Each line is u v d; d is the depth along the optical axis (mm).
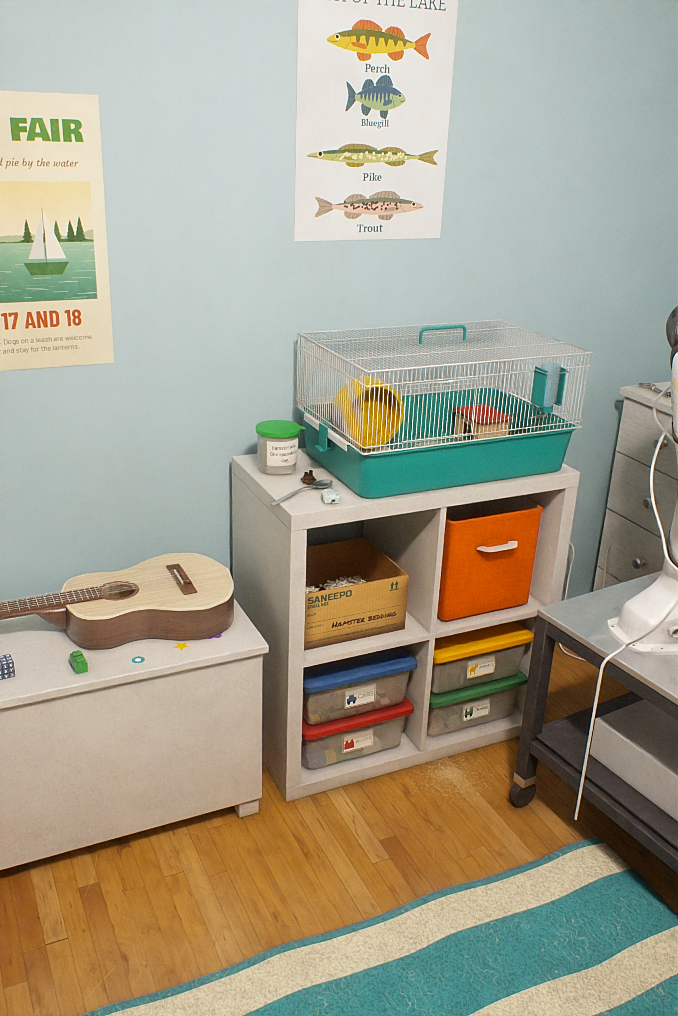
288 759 2248
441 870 2107
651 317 2764
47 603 2014
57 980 1808
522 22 2247
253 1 1973
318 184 2180
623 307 2705
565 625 2043
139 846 2141
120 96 1933
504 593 2391
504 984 1829
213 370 2244
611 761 2099
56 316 2041
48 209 1954
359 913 1985
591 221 2546
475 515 2595
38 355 2056
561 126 2397
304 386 2264
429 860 2134
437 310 2445
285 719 2214
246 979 1813
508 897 2027
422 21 2141
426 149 2262
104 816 2057
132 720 1995
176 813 2140
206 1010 1748
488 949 1903
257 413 2335
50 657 1980
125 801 2066
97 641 2002
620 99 2441
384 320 2389
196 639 2064
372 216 2267
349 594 2198
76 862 2089
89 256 2023
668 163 2582
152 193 2032
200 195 2077
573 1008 1785
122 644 2033
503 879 2075
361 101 2150
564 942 1927
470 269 2441
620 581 2842
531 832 2229
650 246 2663
